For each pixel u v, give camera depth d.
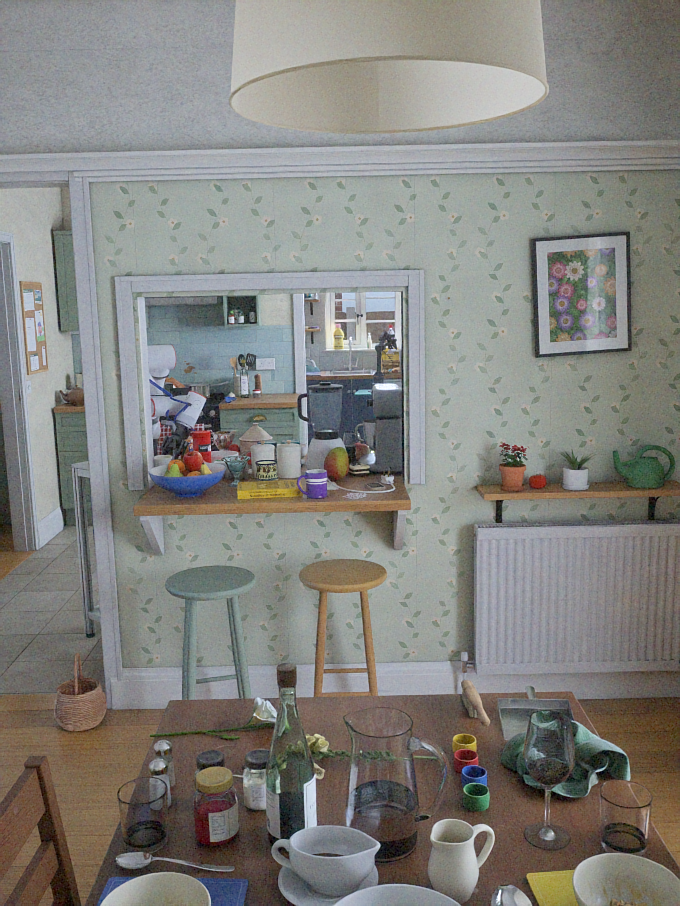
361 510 3.077
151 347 3.875
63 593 4.922
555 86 3.094
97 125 3.111
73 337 6.725
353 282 3.197
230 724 1.787
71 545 5.918
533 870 1.308
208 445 3.617
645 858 1.214
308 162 3.102
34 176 3.126
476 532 3.298
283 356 6.758
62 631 4.342
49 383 6.186
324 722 1.787
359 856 1.226
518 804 1.480
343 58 0.773
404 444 3.321
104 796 2.866
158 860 1.351
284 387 6.800
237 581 3.061
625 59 3.079
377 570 3.150
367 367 9.100
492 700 1.868
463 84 1.052
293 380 6.793
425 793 1.520
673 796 2.792
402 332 3.298
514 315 3.236
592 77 3.089
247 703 1.879
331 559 3.399
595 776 1.531
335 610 3.436
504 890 1.245
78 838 2.640
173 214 3.167
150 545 3.386
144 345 3.320
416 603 3.432
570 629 3.352
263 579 3.412
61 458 6.288
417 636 3.456
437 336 3.248
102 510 3.344
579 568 3.307
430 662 3.469
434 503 3.361
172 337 6.728
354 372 8.963
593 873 1.217
